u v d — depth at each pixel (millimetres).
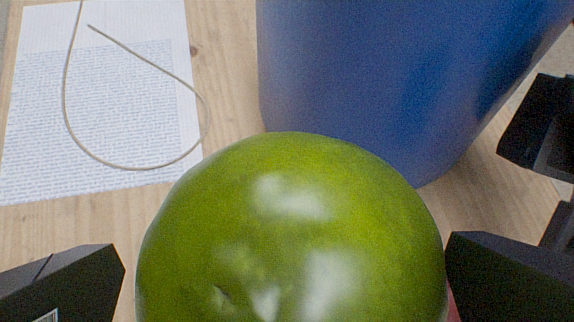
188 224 83
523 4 253
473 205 484
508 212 482
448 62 292
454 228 468
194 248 80
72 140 490
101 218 447
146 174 475
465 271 86
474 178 501
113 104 518
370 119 358
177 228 84
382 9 267
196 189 87
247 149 93
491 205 485
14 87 521
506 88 344
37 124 497
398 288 78
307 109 389
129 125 505
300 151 89
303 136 98
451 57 288
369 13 273
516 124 396
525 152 363
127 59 554
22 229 435
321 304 72
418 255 83
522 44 289
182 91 534
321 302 73
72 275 74
